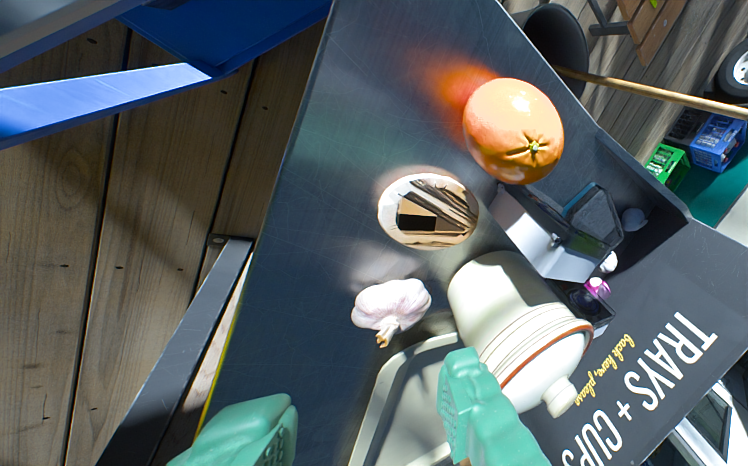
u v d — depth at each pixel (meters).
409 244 0.189
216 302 0.552
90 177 0.525
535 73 0.194
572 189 0.304
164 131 0.551
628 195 0.409
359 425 0.287
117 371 0.710
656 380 0.435
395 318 0.193
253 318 0.162
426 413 0.365
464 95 0.170
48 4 0.093
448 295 0.250
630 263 0.516
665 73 1.578
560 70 0.676
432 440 0.428
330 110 0.132
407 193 0.169
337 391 0.239
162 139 0.555
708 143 1.769
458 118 0.176
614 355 0.494
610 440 0.463
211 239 0.685
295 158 0.134
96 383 0.696
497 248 0.275
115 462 0.335
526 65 0.186
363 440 0.277
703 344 0.402
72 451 0.741
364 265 0.190
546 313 0.205
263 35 0.492
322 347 0.204
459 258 0.247
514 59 0.178
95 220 0.556
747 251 0.392
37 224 0.515
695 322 0.416
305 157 0.136
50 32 0.100
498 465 0.069
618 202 0.400
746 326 0.373
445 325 0.289
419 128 0.164
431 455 0.449
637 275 0.500
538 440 0.565
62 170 0.501
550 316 0.204
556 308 0.218
